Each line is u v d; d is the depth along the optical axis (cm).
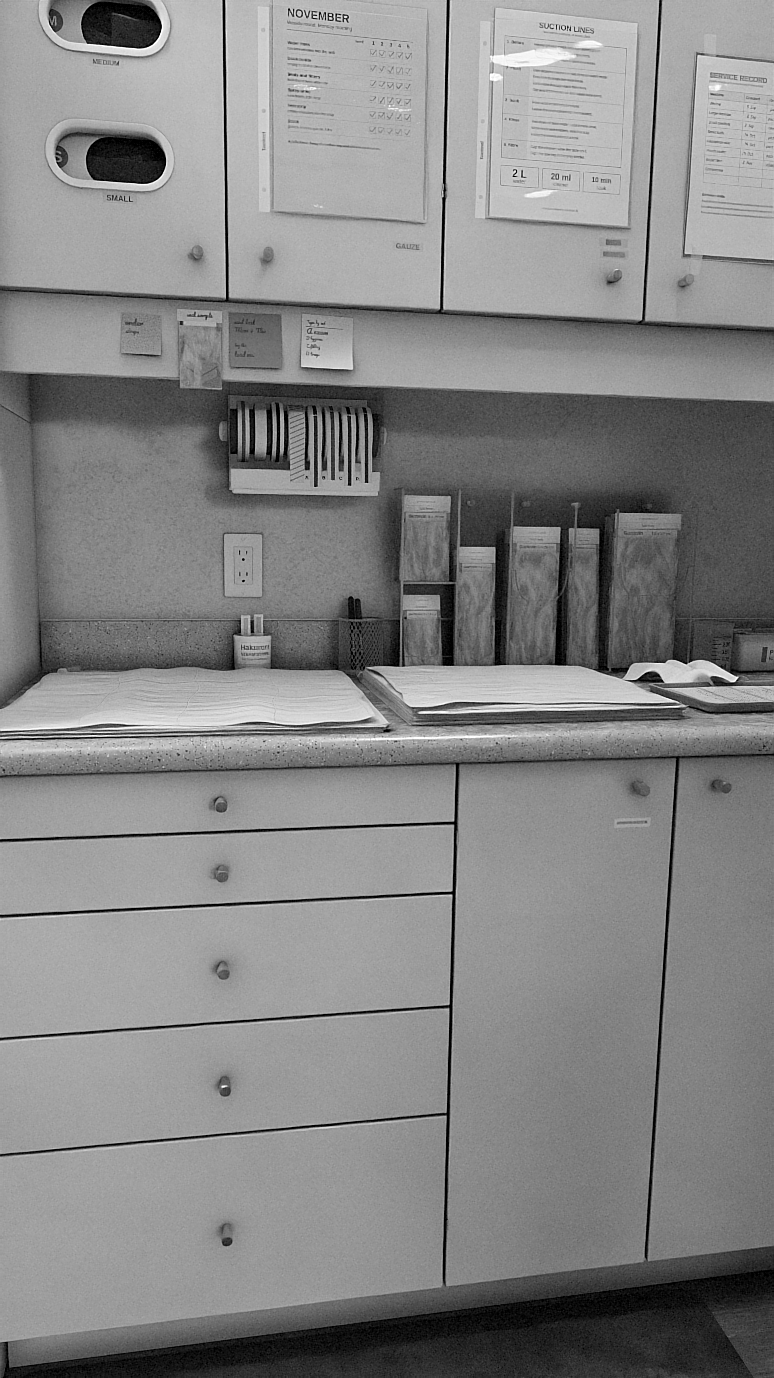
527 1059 135.2
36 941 120.6
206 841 122.3
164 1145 127.9
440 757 123.7
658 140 146.4
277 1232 132.8
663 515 182.7
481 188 143.0
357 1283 136.3
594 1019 136.1
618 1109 139.1
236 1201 131.0
